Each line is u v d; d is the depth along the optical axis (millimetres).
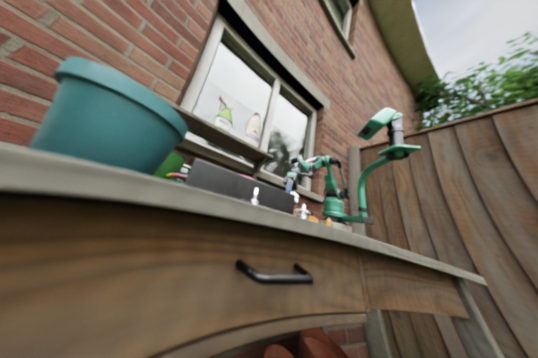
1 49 484
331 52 1738
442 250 951
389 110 476
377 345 1034
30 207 111
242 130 2514
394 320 1019
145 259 130
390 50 3135
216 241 163
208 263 155
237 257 173
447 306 483
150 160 174
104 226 122
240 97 1118
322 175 1223
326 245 269
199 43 795
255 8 1100
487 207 907
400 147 442
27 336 106
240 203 147
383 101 2547
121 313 121
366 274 322
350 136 1674
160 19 710
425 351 934
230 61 1128
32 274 108
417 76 3503
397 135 473
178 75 698
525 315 806
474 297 871
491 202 907
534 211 849
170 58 695
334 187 722
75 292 113
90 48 563
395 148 450
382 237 1144
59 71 148
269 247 200
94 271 117
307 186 1206
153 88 630
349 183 1432
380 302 323
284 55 1215
